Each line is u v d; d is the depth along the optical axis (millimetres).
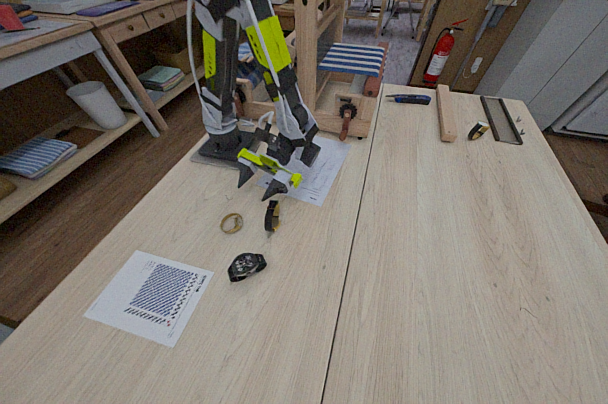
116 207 1455
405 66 2835
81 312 408
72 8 1374
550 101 1744
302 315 404
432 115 813
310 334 385
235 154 643
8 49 1031
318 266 461
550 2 1433
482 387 342
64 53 1228
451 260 468
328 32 685
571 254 476
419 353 368
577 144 1852
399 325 394
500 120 783
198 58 2338
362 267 459
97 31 1363
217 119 566
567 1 1327
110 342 379
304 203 563
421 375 351
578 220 530
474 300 419
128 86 2100
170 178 618
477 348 372
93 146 1530
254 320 399
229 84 512
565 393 337
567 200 567
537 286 435
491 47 1933
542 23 1461
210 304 416
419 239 499
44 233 1336
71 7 1369
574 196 576
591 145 1843
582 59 1506
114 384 344
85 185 1576
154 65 2386
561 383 344
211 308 411
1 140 1493
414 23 3995
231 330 389
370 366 358
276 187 488
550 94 1709
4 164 1321
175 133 1957
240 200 569
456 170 636
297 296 424
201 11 369
